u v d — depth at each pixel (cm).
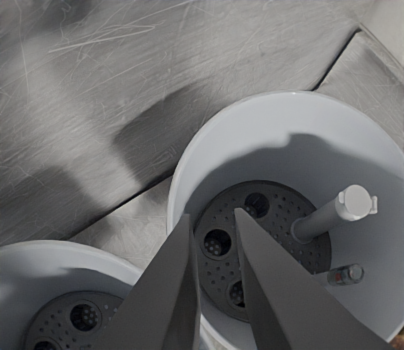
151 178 37.5
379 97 37.3
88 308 32.0
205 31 19.4
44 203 25.6
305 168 31.5
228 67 25.6
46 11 11.1
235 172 31.9
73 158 22.8
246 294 6.2
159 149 31.7
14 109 14.7
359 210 23.3
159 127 27.5
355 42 35.7
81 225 35.9
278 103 24.4
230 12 19.0
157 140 29.6
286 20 23.9
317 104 24.5
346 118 24.8
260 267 5.1
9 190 20.4
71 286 27.1
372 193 27.0
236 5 18.6
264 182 34.7
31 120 16.3
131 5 13.9
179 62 20.8
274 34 25.0
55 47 13.2
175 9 15.9
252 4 19.4
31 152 18.7
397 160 23.6
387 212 25.7
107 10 13.3
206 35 19.8
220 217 33.2
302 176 32.6
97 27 13.8
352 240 29.9
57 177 23.5
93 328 27.9
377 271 25.2
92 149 23.5
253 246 5.7
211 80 25.8
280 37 26.0
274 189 34.9
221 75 26.1
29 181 21.3
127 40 16.0
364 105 40.4
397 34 31.8
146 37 16.7
